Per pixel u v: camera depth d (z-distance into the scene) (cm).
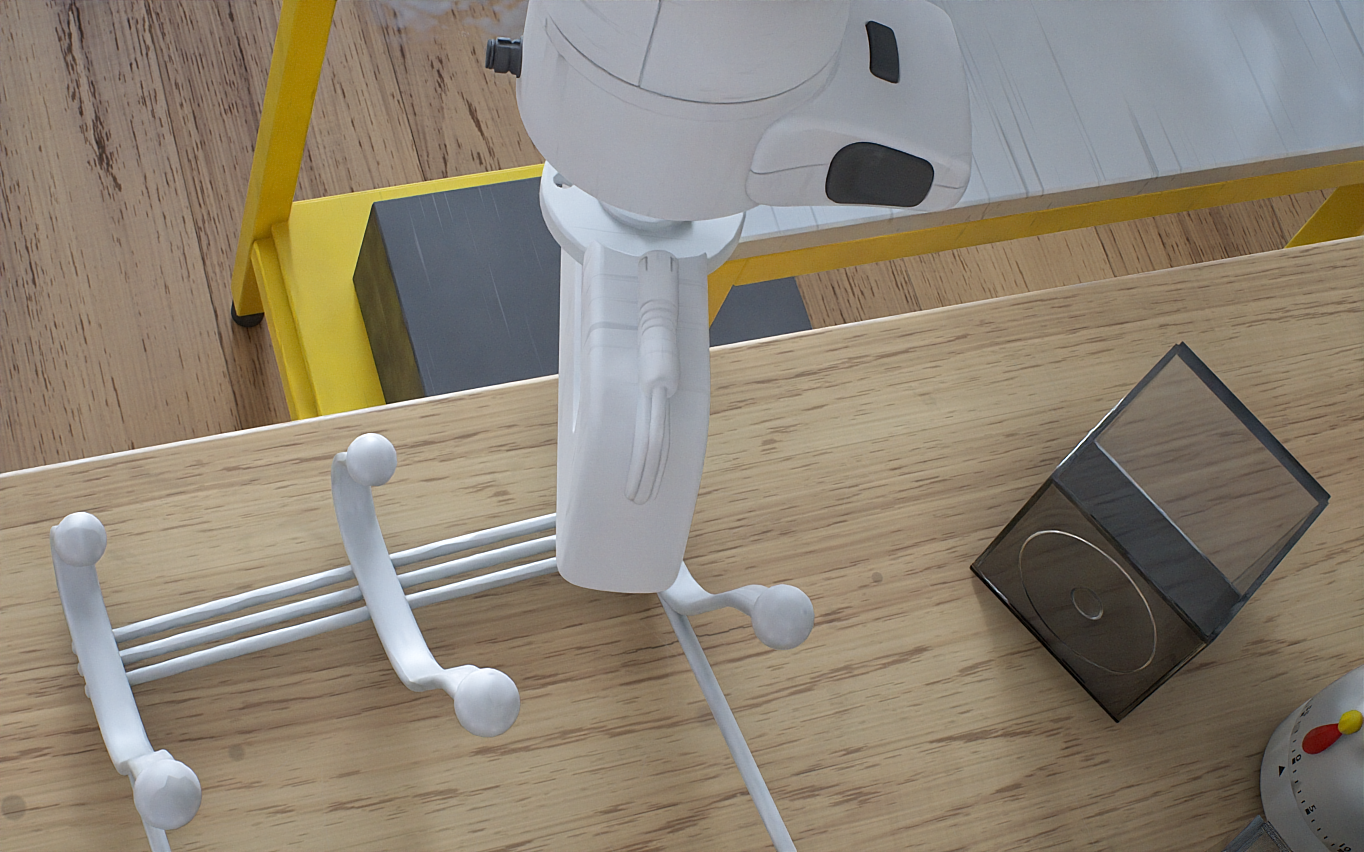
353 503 77.7
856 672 81.7
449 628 78.5
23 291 173.9
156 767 64.7
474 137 189.9
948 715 81.9
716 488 83.3
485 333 153.7
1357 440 91.6
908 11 68.8
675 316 65.7
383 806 75.3
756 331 159.1
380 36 191.7
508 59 66.5
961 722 81.9
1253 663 86.0
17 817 72.0
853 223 90.5
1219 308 92.5
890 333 87.9
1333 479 90.5
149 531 77.2
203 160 182.6
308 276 163.7
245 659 76.2
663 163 64.1
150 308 176.1
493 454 81.6
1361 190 107.8
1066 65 96.5
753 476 83.9
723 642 80.9
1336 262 95.2
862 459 85.3
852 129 64.8
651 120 63.0
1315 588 88.1
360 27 191.6
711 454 83.8
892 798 80.0
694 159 64.0
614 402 65.6
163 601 76.3
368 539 77.7
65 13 185.0
